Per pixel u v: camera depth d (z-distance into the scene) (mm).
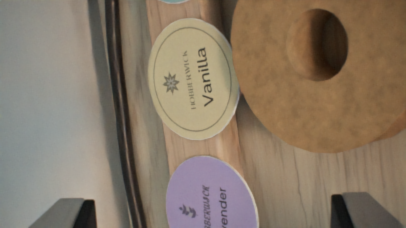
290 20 253
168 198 314
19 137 338
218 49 285
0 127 331
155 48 307
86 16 370
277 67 259
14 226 333
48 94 350
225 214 295
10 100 335
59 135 354
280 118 262
